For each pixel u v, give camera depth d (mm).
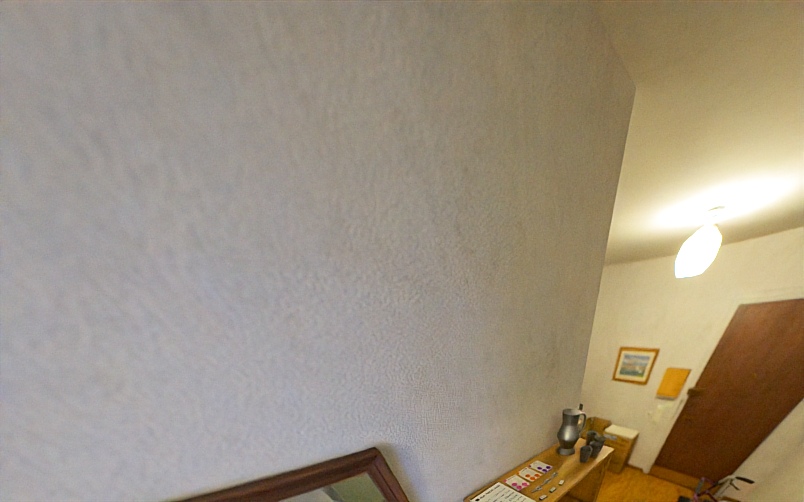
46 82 238
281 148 304
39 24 234
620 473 3551
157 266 280
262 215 308
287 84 298
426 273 441
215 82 274
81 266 261
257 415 363
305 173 319
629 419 3299
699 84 653
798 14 559
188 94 268
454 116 400
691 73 626
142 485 329
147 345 292
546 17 453
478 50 400
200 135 275
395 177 373
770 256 1970
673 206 1257
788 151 948
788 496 1996
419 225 410
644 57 584
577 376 1024
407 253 411
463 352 557
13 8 229
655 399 2949
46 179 245
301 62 300
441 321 492
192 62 266
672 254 2240
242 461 373
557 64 488
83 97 245
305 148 314
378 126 348
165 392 309
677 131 781
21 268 250
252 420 362
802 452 2258
